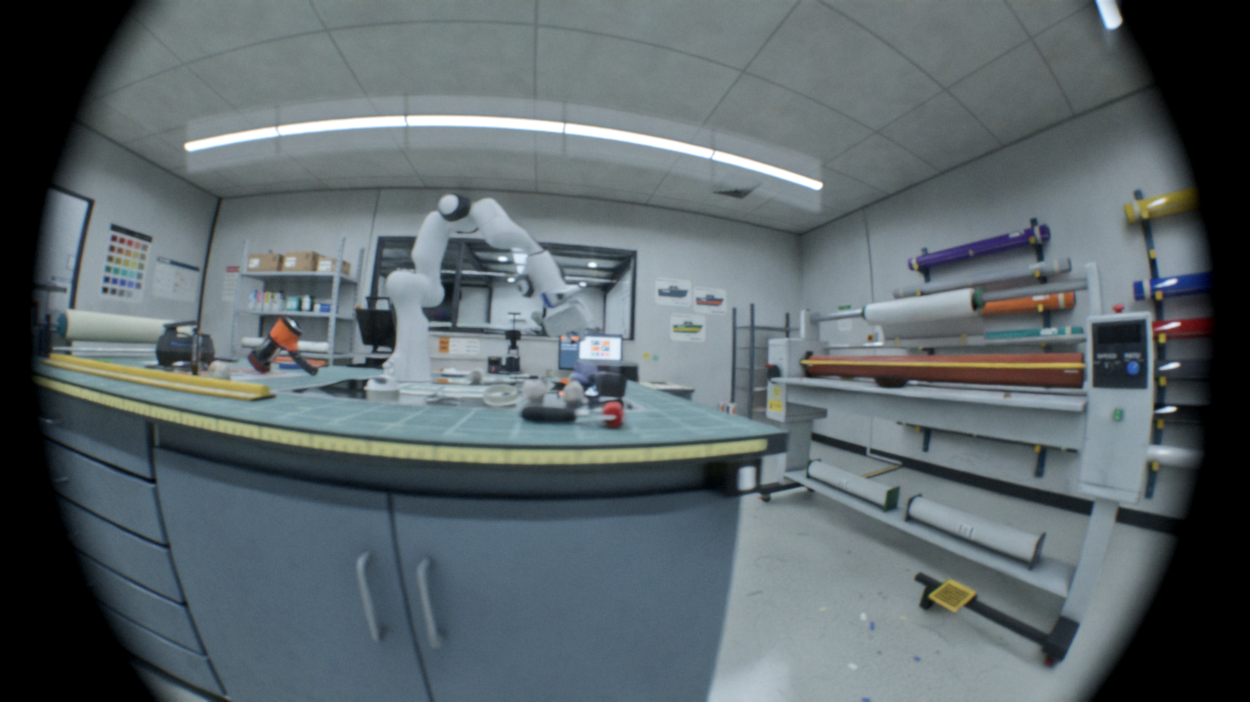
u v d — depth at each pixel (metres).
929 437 2.220
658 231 3.581
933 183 2.180
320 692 0.325
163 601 0.237
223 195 2.300
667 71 1.643
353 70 1.363
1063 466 1.112
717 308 3.695
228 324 2.374
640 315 3.483
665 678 0.495
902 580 1.022
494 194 3.187
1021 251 1.495
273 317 2.545
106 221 0.983
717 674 0.744
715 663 0.522
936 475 2.089
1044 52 0.699
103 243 0.990
